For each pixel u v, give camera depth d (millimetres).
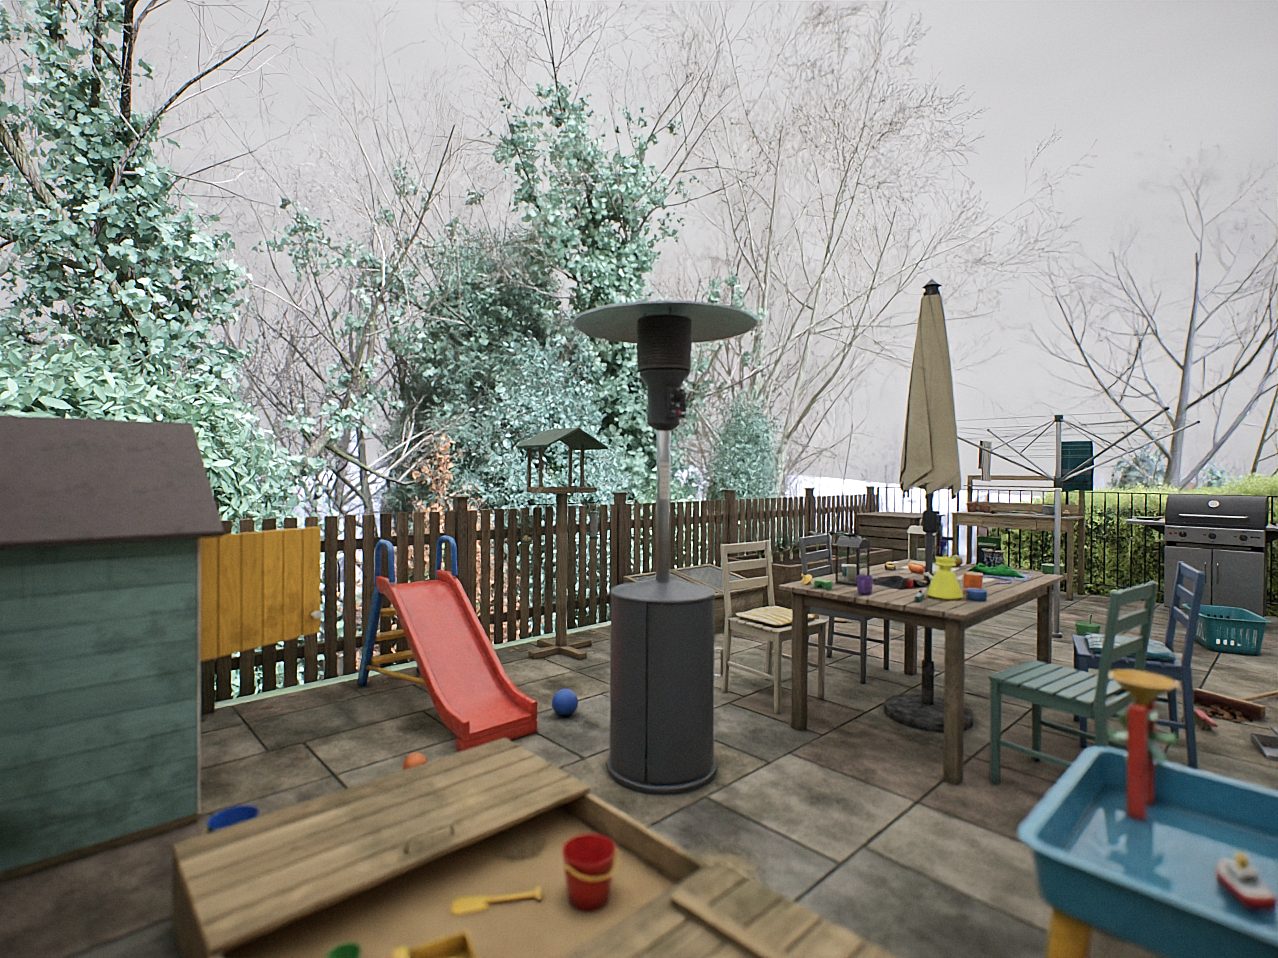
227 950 1587
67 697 2122
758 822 2402
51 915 1876
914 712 3365
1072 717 3454
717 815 2446
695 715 2650
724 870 1720
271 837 1866
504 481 7988
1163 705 3642
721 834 2318
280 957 1561
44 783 2086
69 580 2122
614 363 11134
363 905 1751
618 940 1461
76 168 6226
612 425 10911
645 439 10938
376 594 3676
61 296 6400
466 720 2947
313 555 2917
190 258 6832
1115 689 2561
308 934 1645
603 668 4256
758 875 2084
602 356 11106
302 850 1804
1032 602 6525
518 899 1774
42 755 2082
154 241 7118
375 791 2137
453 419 10601
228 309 7282
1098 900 1336
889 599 2919
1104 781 1869
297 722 3316
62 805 2116
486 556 4584
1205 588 5688
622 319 2909
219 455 6047
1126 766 1857
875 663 4406
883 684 3969
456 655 3424
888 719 3409
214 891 1627
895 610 2896
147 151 6471
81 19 5672
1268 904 1319
